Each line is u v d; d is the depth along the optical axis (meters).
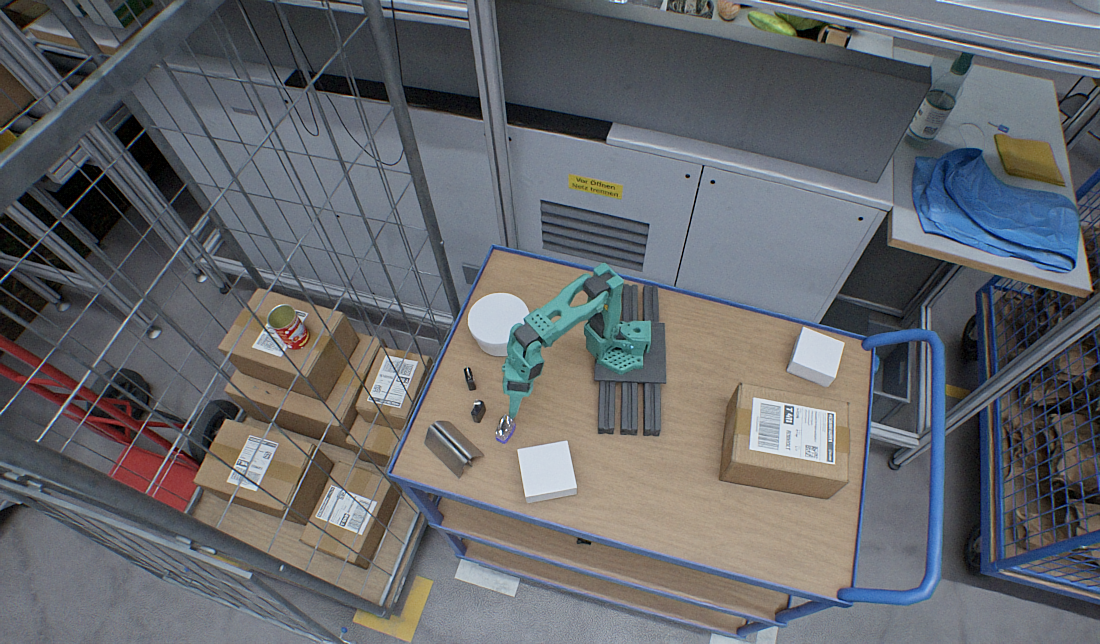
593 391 1.166
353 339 1.737
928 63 1.537
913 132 1.340
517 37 1.233
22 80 1.566
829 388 1.175
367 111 1.461
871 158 1.242
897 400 1.937
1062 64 0.813
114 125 1.859
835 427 1.024
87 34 1.073
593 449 1.111
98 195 2.430
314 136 1.592
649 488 1.078
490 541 1.378
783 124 1.238
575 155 1.415
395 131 1.499
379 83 1.435
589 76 1.273
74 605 1.789
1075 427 1.442
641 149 1.342
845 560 1.019
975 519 1.964
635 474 1.090
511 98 1.382
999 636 1.785
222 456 1.647
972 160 1.268
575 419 1.138
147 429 1.704
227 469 1.629
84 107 0.493
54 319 2.301
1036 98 1.479
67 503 1.030
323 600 1.823
